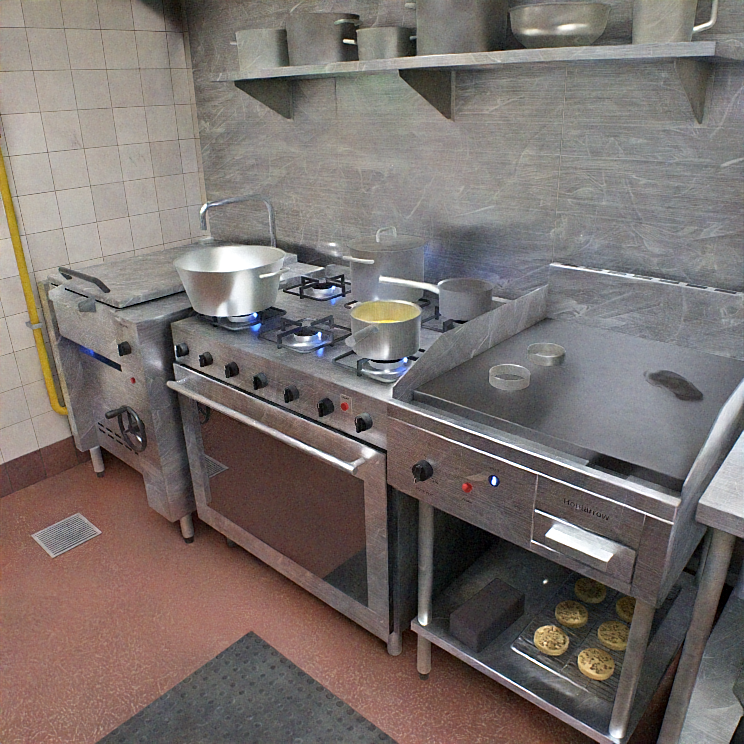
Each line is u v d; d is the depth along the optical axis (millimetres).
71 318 2346
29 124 2383
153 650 1893
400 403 1373
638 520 1064
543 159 1845
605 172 1737
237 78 2165
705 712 1400
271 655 1861
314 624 1983
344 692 1746
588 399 1378
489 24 1618
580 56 1397
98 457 2755
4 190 2319
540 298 1831
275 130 2551
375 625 1738
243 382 1818
